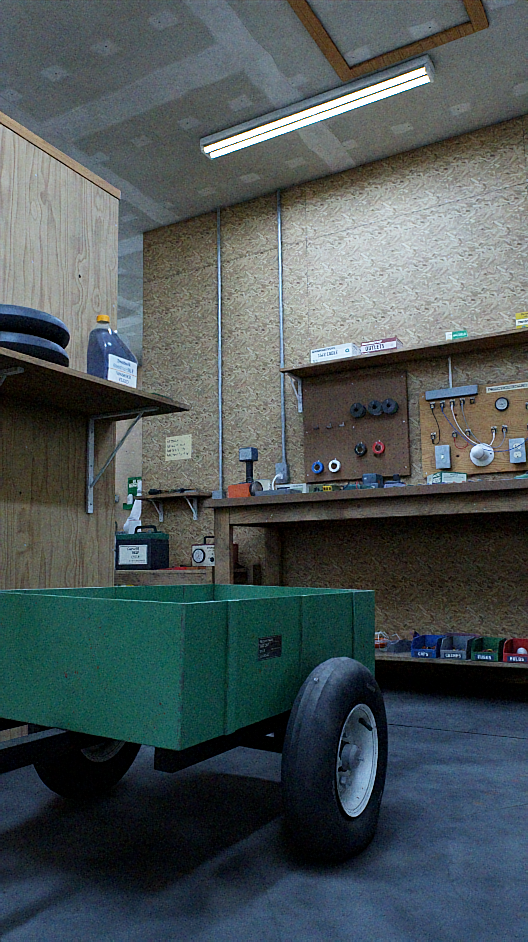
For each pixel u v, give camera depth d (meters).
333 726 1.370
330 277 3.996
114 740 1.877
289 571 3.926
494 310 3.512
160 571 3.753
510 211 3.525
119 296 5.885
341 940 1.112
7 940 1.127
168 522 4.382
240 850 1.462
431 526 3.554
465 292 3.596
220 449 4.220
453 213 3.673
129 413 2.347
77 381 1.967
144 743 1.190
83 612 1.295
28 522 2.166
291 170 4.018
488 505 2.872
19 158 2.252
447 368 3.600
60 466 2.301
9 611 1.392
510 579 3.338
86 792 1.759
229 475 4.193
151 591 1.951
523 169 3.515
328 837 1.345
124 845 1.497
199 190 4.219
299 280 4.096
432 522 3.554
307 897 1.255
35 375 1.898
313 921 1.171
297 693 1.524
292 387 4.043
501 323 3.488
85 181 2.515
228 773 1.990
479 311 3.549
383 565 3.658
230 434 4.221
